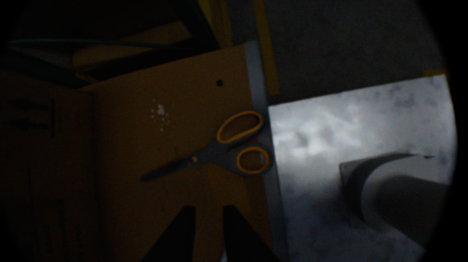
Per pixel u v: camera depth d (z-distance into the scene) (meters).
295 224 0.391
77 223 0.280
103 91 0.338
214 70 0.295
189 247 0.065
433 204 0.172
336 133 0.384
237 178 0.278
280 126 0.408
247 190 0.275
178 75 0.308
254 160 0.275
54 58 0.677
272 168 0.269
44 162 0.245
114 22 0.583
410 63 0.996
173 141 0.303
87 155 0.318
